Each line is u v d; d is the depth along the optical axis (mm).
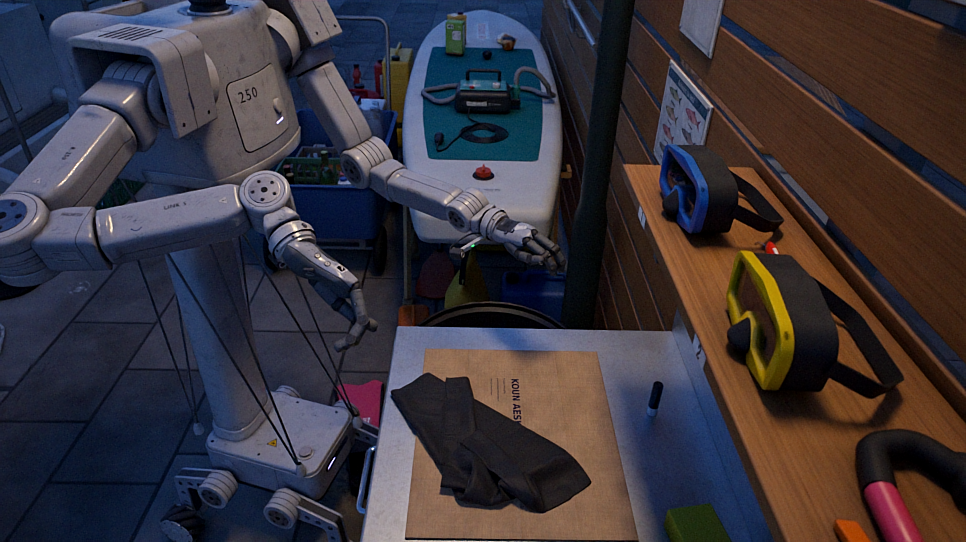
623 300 1942
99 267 846
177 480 1804
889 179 703
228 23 1145
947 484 525
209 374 1645
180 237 854
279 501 1679
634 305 1833
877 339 646
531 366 1247
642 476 1042
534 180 2238
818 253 820
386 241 3117
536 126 2660
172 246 866
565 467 1038
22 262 816
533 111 2808
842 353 658
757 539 931
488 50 3441
